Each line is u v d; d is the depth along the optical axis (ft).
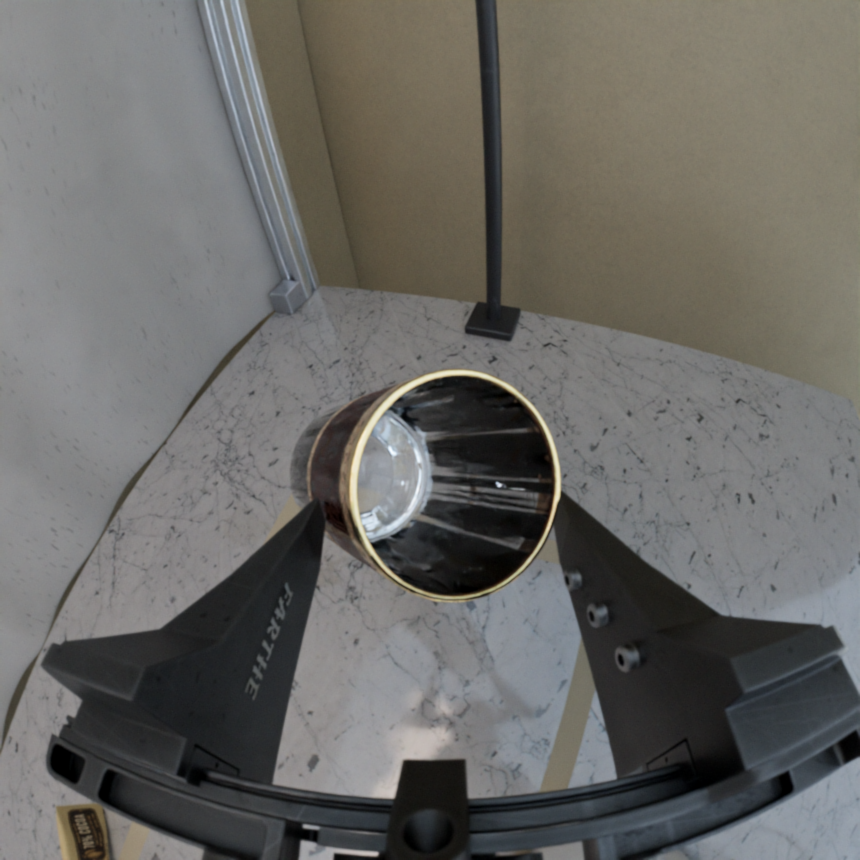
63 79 0.570
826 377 2.132
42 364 0.893
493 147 1.064
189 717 0.171
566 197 2.125
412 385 0.313
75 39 0.520
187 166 1.186
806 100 1.014
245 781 0.165
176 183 1.178
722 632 0.174
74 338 0.972
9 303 0.726
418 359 1.578
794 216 1.529
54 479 0.985
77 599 1.025
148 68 0.821
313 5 1.488
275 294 1.805
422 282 3.050
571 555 0.334
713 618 0.202
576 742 0.741
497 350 1.571
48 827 0.473
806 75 0.911
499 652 0.907
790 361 2.220
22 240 0.693
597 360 1.494
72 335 0.962
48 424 0.955
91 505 1.150
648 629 0.212
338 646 0.947
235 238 1.551
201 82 1.031
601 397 1.378
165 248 1.253
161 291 1.291
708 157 1.563
